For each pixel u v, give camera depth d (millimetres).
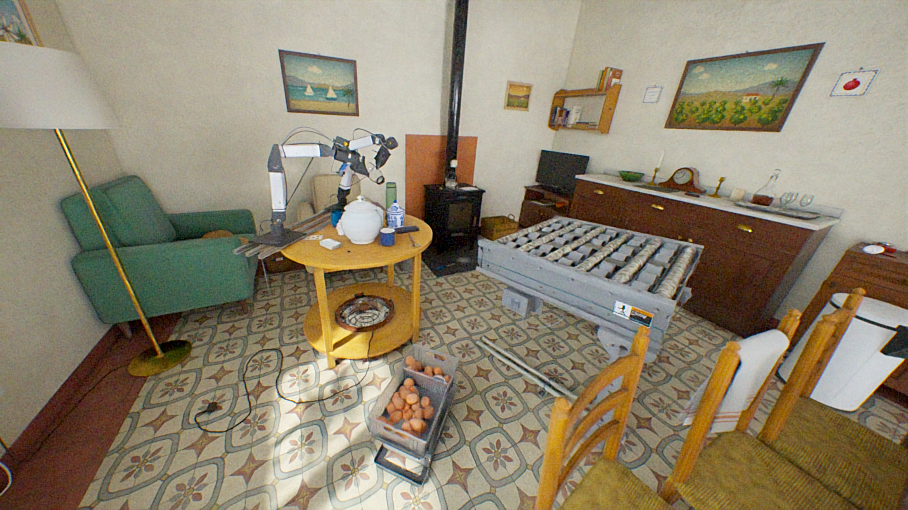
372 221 1459
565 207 3725
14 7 1408
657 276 1269
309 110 2468
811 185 1972
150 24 1891
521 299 1441
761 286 1943
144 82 1978
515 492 1132
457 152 3271
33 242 1337
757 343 752
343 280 2545
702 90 2415
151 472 1130
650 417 1464
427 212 3165
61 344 1403
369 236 1483
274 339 1833
